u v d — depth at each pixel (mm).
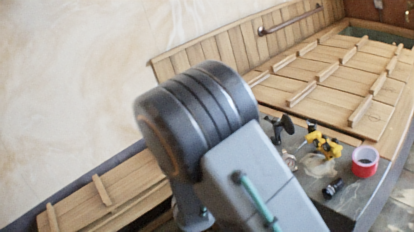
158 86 249
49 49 895
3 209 845
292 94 1113
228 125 231
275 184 230
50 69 922
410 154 1206
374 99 957
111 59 1082
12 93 821
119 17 1049
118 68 1113
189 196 392
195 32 1297
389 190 961
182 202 401
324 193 676
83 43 985
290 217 224
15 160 879
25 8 754
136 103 235
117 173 1104
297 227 223
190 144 212
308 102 1085
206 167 216
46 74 916
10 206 871
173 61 1256
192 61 1318
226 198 214
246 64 1541
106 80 1094
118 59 1102
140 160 1147
